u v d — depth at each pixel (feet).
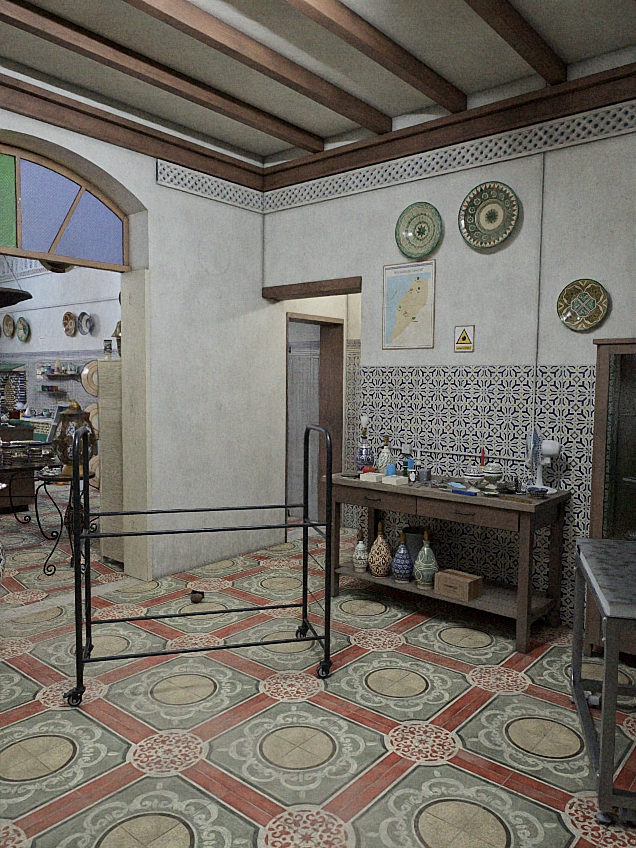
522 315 13.318
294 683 10.491
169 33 11.478
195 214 16.161
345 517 21.583
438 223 14.210
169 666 11.060
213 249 16.669
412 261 14.948
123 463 16.008
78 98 13.623
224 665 11.122
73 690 9.665
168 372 15.789
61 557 17.626
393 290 15.300
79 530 9.521
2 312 37.196
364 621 13.200
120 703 9.794
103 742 8.749
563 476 12.915
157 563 15.846
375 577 14.012
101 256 15.174
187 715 9.467
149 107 14.644
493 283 13.692
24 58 12.437
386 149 15.143
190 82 13.133
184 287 16.022
